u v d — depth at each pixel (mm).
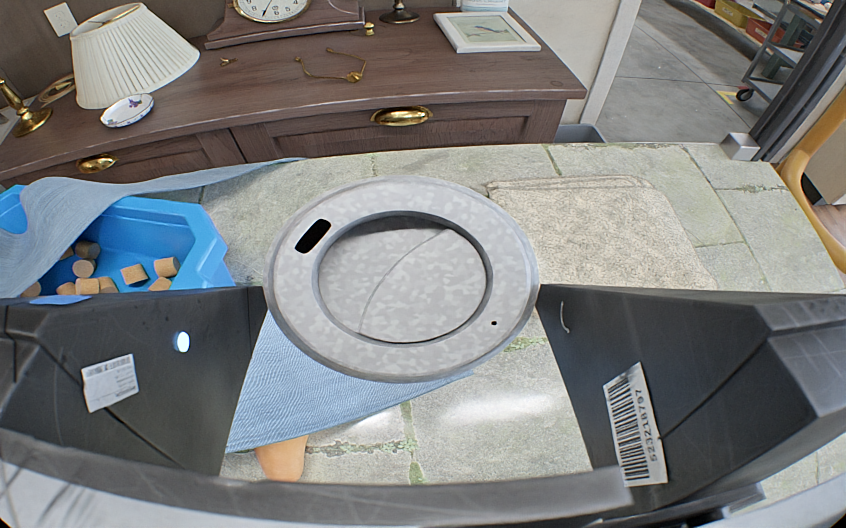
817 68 334
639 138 1814
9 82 822
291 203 479
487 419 348
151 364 63
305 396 309
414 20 858
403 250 124
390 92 693
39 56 784
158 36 692
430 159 513
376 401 350
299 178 500
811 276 415
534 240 428
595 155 518
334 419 316
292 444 302
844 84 1169
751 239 447
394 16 852
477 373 372
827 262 426
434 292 118
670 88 2077
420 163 509
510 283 114
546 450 330
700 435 50
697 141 1821
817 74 339
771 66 2172
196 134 718
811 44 324
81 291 356
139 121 685
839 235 1513
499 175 498
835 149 1370
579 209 450
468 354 112
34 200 357
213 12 837
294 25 801
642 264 412
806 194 1637
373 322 116
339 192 117
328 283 122
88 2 682
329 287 122
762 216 466
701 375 53
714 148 534
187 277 305
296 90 706
